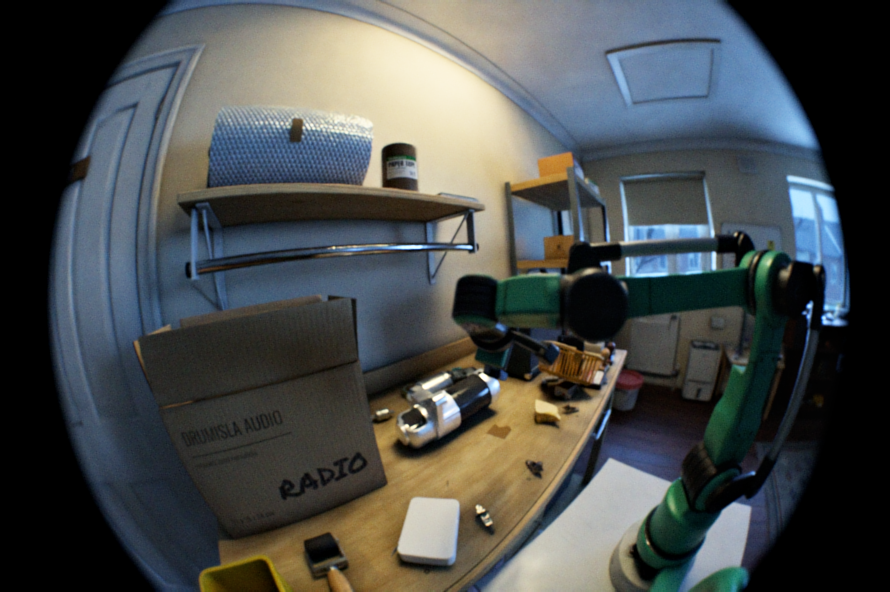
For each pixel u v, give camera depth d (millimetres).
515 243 1199
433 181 894
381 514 302
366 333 750
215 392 200
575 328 162
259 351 242
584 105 1302
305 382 285
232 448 206
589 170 2190
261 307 382
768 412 632
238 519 186
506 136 1227
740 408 97
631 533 196
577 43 719
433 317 933
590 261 198
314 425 292
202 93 284
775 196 615
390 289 802
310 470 282
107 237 162
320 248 457
